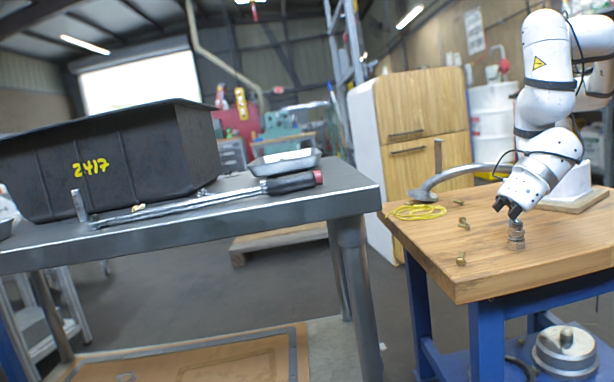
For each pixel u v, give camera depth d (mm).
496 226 773
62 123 659
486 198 1002
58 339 1115
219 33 12286
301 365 960
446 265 631
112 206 735
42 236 588
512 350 958
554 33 561
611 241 586
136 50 11616
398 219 951
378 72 10555
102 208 735
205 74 12519
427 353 1084
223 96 8119
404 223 909
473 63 5035
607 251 575
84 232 556
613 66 630
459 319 1491
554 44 563
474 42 4878
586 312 1335
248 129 7768
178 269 2744
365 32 12054
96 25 10034
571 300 653
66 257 526
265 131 12999
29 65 10394
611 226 647
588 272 580
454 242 728
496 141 3900
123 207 745
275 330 1154
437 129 1997
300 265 2406
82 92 12222
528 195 577
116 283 2645
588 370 789
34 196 717
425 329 1144
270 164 786
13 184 710
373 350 616
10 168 703
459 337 1372
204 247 3221
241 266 2580
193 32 7785
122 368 1058
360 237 574
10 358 1100
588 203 769
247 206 537
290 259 2550
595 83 711
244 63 12523
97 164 713
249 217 530
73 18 8708
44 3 7260
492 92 3795
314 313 1757
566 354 808
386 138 1951
